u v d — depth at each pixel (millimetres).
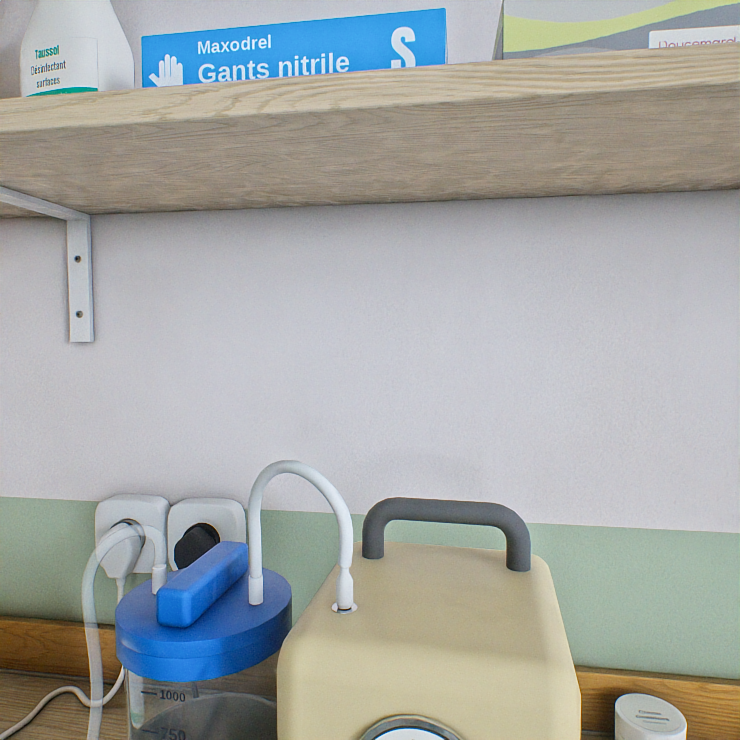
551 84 312
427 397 573
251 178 476
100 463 636
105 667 633
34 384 644
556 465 556
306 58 397
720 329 526
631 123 354
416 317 570
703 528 537
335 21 393
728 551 535
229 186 502
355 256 577
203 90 344
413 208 565
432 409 573
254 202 562
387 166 443
